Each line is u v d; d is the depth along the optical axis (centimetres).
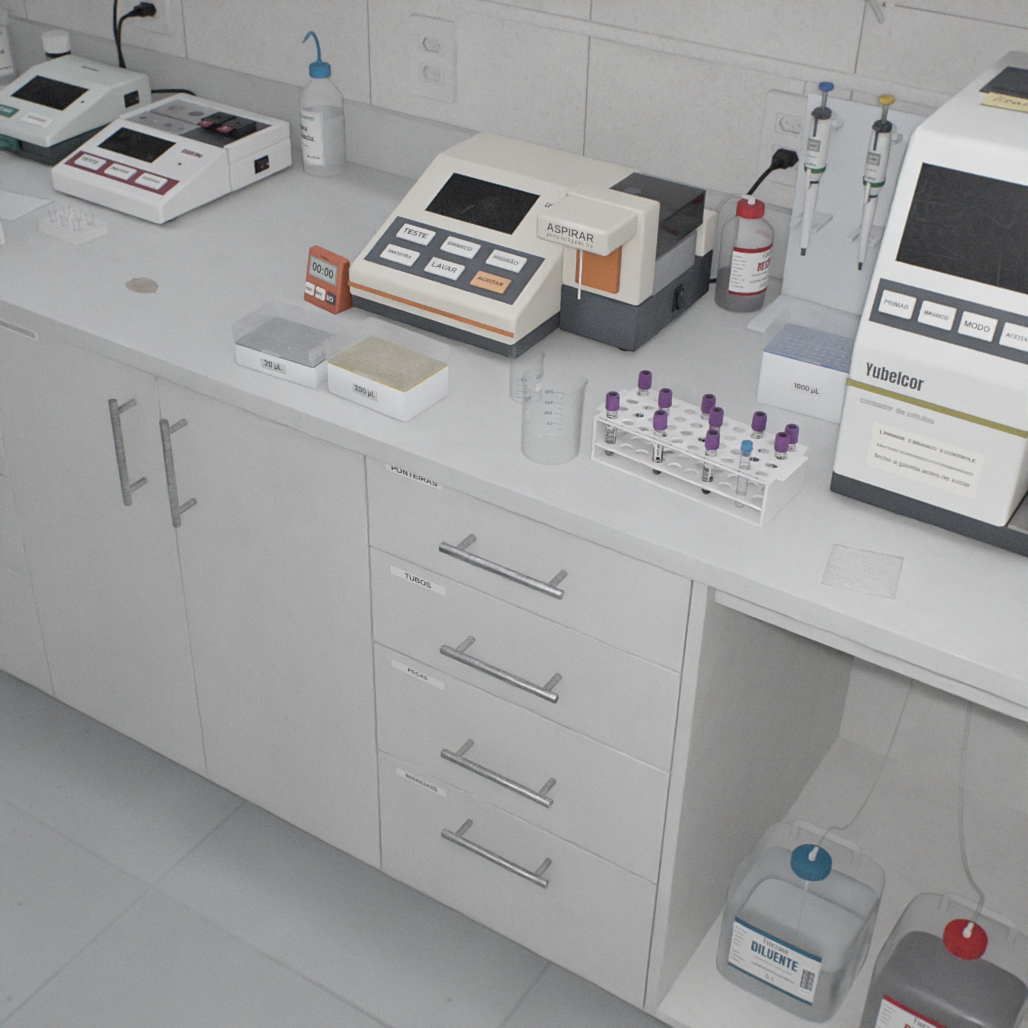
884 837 228.9
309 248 201.3
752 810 212.2
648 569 164.6
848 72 194.8
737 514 162.3
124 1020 212.7
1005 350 146.5
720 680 176.9
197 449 199.4
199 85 257.5
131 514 215.3
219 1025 212.3
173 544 213.0
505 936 226.0
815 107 191.2
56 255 214.7
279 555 200.5
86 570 229.2
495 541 176.0
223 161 229.0
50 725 263.1
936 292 148.9
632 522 161.3
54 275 209.2
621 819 187.3
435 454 172.0
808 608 151.0
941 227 147.5
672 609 165.5
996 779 233.7
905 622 147.8
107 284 207.2
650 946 196.7
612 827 189.0
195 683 227.7
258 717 222.1
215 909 229.7
